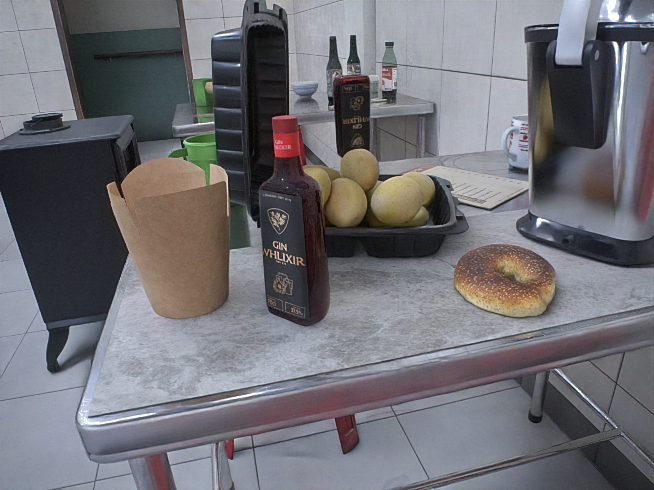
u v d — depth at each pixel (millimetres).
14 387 1500
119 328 428
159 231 390
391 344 387
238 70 464
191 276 419
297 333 408
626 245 485
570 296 440
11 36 3428
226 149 501
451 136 1604
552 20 1061
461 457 1179
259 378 356
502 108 1300
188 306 431
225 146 499
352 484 1124
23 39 3455
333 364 367
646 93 409
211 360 379
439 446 1215
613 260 484
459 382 382
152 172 458
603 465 1099
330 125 3197
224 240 431
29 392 1476
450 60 1535
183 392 345
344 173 564
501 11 1237
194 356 385
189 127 1480
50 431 1319
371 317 425
